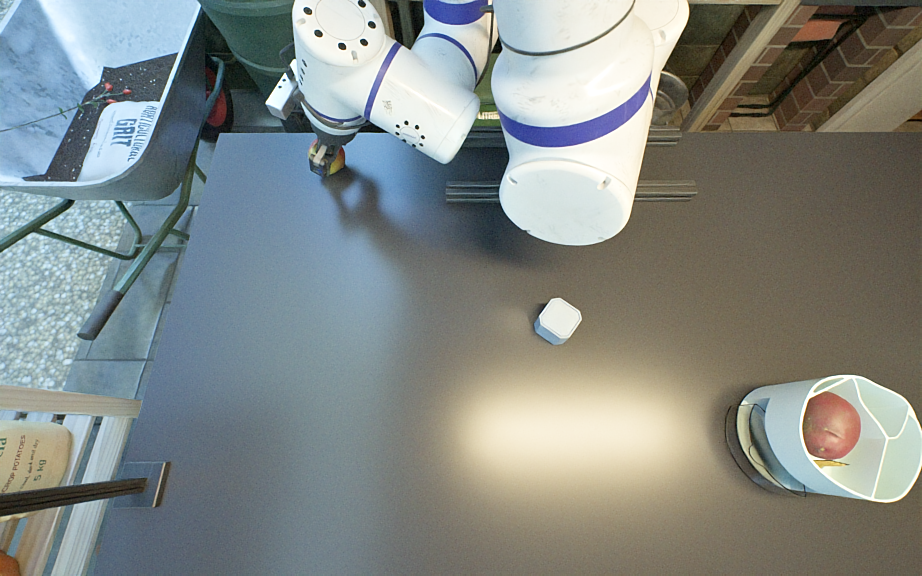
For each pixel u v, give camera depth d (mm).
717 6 1494
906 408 476
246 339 636
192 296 662
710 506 553
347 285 673
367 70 440
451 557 527
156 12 1280
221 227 713
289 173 760
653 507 551
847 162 784
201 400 599
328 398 602
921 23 1381
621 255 700
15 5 1169
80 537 899
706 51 1670
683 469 570
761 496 558
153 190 1127
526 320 653
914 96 1570
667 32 451
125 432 987
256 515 543
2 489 812
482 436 584
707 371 624
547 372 621
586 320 654
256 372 616
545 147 380
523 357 629
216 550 527
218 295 664
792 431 489
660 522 545
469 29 490
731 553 532
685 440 585
